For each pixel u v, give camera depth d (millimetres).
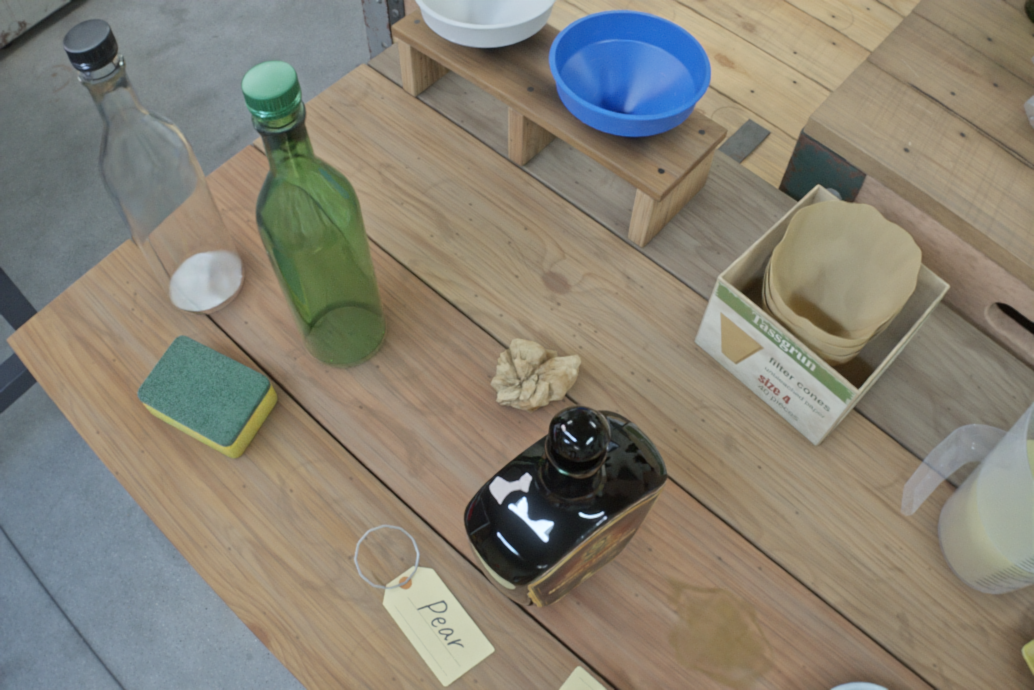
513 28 712
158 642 1352
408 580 621
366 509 650
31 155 1874
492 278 752
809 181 822
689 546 638
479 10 791
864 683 563
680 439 680
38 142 1894
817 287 695
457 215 785
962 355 718
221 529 640
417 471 666
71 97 1965
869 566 628
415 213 786
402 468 667
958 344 724
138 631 1359
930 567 626
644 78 737
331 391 699
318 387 700
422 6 715
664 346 721
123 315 732
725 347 689
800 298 696
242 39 2051
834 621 608
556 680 589
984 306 762
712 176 811
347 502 653
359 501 653
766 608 614
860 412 693
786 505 653
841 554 633
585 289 747
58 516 1454
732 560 632
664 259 763
